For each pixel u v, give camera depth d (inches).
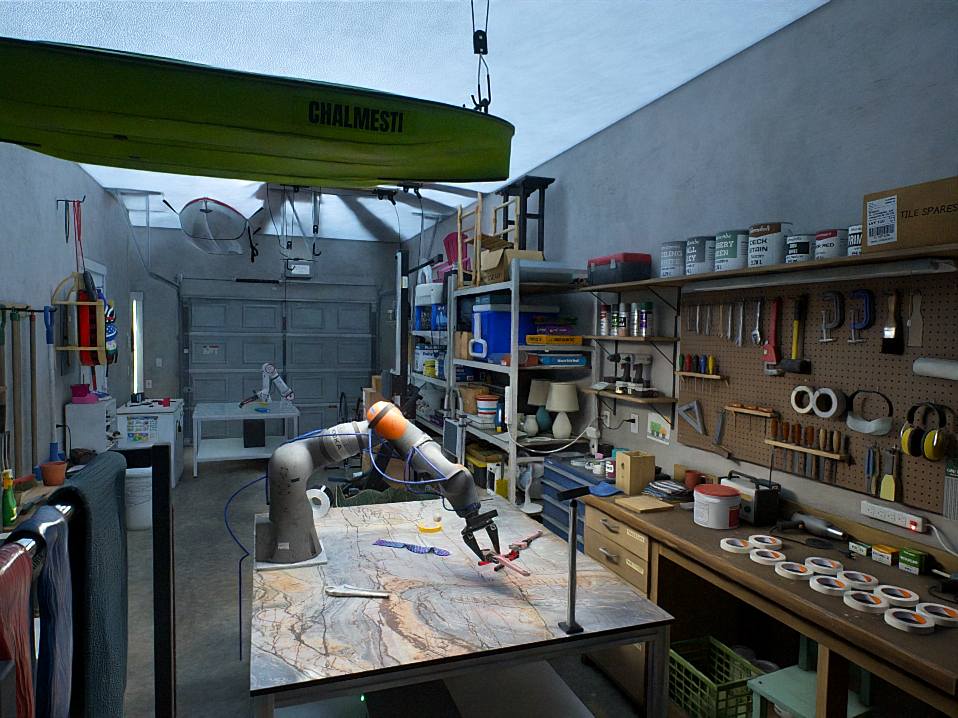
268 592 85.58
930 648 63.05
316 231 214.81
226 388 355.97
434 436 262.33
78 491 27.06
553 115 154.84
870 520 93.56
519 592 86.84
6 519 98.68
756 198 114.55
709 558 88.77
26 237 161.02
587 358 172.77
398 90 140.16
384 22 109.14
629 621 78.63
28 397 162.07
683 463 134.27
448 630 75.55
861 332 92.87
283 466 94.12
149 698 112.85
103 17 108.90
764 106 112.69
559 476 145.79
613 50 118.62
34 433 160.37
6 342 147.77
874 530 90.98
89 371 222.27
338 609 80.73
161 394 345.19
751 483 107.11
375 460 197.60
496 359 169.58
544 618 79.09
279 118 63.48
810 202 103.45
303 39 116.06
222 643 132.82
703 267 116.75
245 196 256.81
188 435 348.97
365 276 380.54
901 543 87.19
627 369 147.41
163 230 341.23
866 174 93.99
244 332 358.01
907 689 63.84
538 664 109.06
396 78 133.46
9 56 55.63
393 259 385.94
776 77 110.09
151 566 174.61
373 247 381.28
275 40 116.64
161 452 37.42
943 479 81.89
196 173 78.01
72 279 201.79
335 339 375.97
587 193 172.48
